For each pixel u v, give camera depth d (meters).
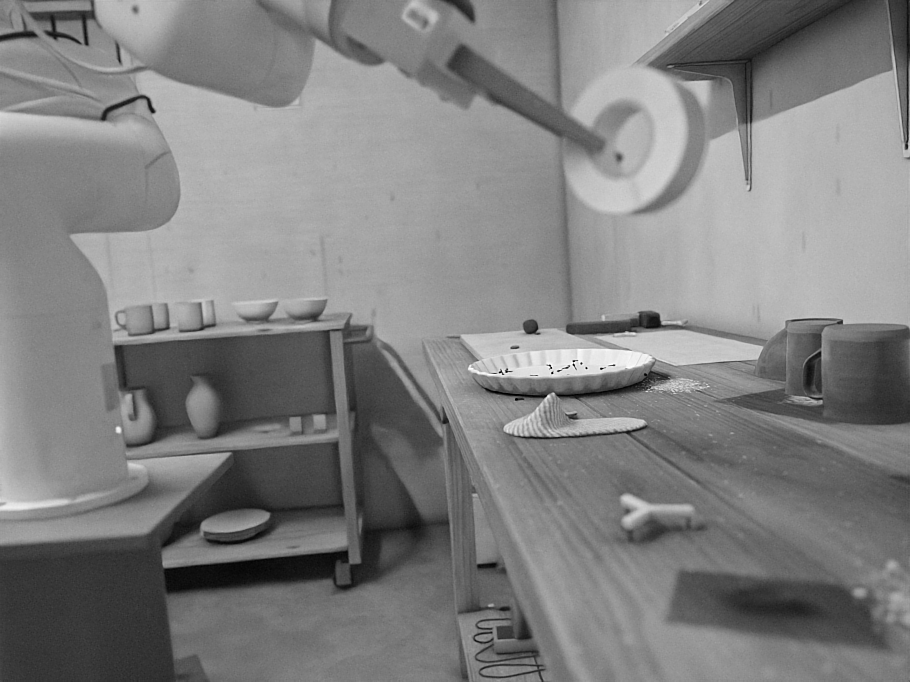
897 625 0.358
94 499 0.575
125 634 0.592
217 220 2.818
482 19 2.830
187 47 0.503
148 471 0.678
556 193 2.924
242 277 2.848
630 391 0.995
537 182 2.913
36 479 0.570
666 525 0.507
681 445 0.708
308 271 2.868
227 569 2.692
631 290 2.214
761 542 0.468
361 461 2.875
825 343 0.769
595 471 0.643
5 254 0.550
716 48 1.320
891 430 0.712
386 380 2.940
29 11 2.761
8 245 0.549
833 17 1.152
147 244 2.804
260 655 2.070
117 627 0.587
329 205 2.850
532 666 1.600
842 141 1.153
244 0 0.540
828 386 0.767
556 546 0.483
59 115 0.637
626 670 0.335
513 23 2.842
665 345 1.417
